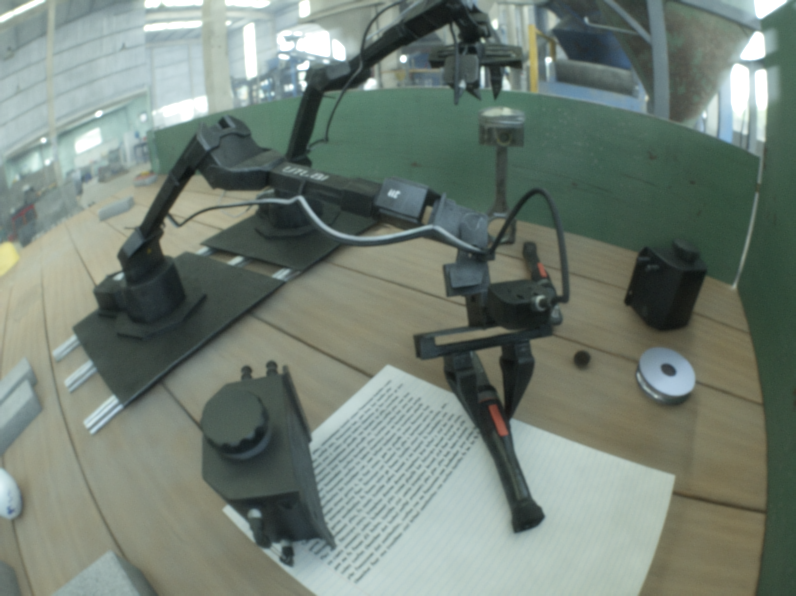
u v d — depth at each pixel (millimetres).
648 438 361
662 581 195
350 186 401
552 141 791
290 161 807
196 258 803
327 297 678
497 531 301
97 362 487
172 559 256
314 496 309
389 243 367
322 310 644
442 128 947
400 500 343
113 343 533
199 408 453
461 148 945
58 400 431
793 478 162
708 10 536
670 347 491
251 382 323
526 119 802
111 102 9435
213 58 3430
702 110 969
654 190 686
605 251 782
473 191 989
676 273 465
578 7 2325
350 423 435
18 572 127
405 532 311
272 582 257
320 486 359
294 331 597
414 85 5311
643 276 537
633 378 451
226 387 317
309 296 684
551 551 270
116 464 350
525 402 445
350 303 657
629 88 2190
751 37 492
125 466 351
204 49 3407
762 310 428
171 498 325
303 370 519
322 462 387
